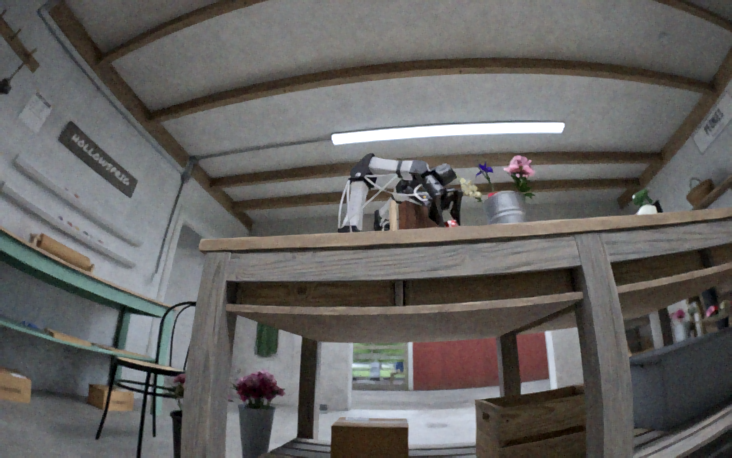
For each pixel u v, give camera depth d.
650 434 0.637
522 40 1.927
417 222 1.119
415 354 6.379
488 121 2.743
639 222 0.652
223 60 2.141
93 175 1.941
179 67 2.145
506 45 1.988
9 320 0.968
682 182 2.480
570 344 3.164
